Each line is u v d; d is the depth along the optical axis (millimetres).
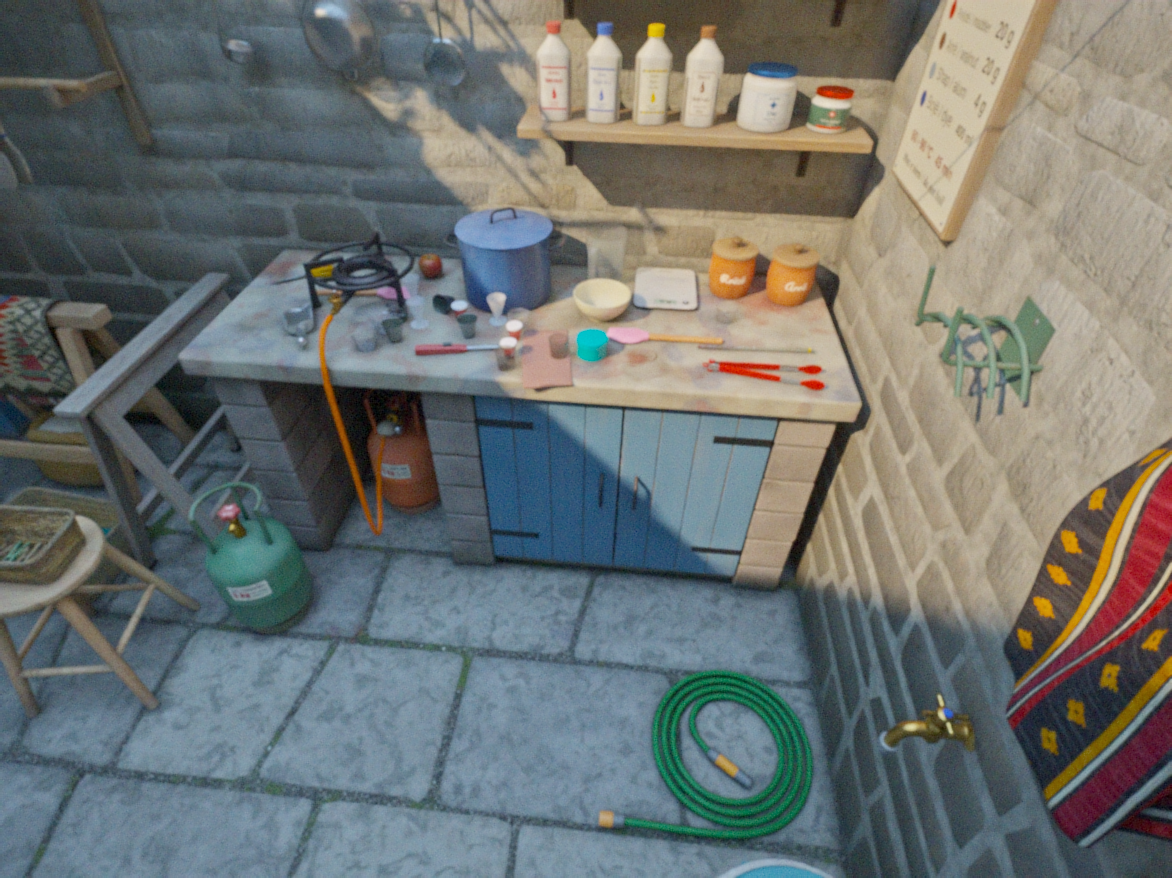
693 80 1451
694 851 1483
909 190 1335
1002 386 997
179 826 1506
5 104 1781
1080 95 870
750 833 1492
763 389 1479
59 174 1902
